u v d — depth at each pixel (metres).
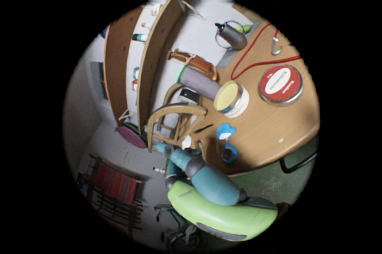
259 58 0.107
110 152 0.844
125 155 0.983
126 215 0.375
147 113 0.756
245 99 0.128
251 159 0.094
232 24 0.171
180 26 0.226
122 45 0.212
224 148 0.151
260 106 0.105
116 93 0.445
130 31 0.169
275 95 0.069
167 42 0.310
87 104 0.488
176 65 0.439
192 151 0.119
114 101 0.459
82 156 0.417
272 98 0.074
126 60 0.350
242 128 0.134
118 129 0.896
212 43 0.307
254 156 0.091
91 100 0.553
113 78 0.330
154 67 0.402
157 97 0.645
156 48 0.272
